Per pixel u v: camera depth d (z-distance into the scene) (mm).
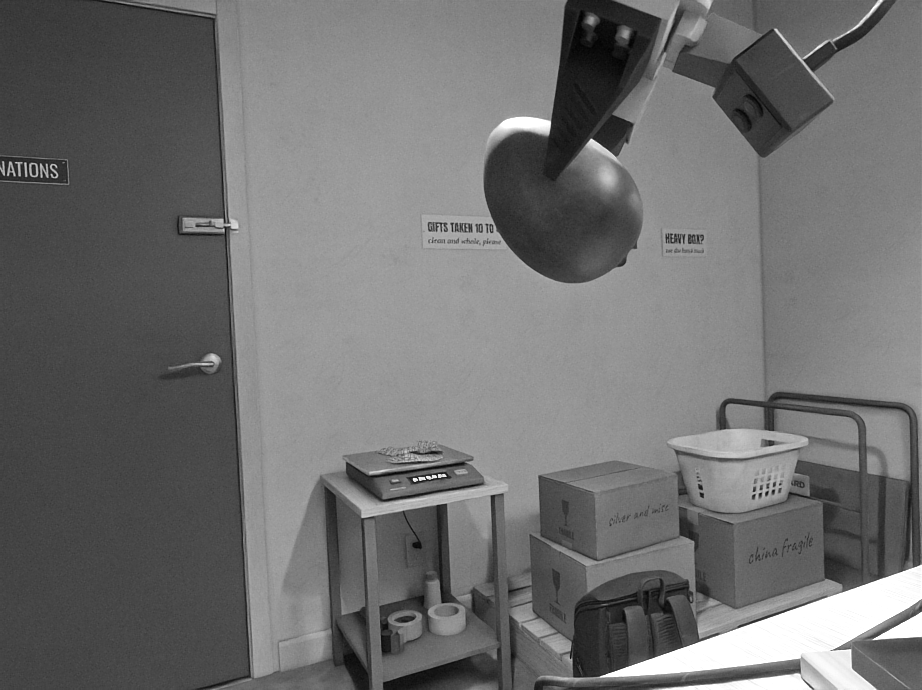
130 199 1840
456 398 2299
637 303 2658
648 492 1911
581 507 1859
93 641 1810
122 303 1833
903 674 349
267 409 2011
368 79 2144
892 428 2484
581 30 251
